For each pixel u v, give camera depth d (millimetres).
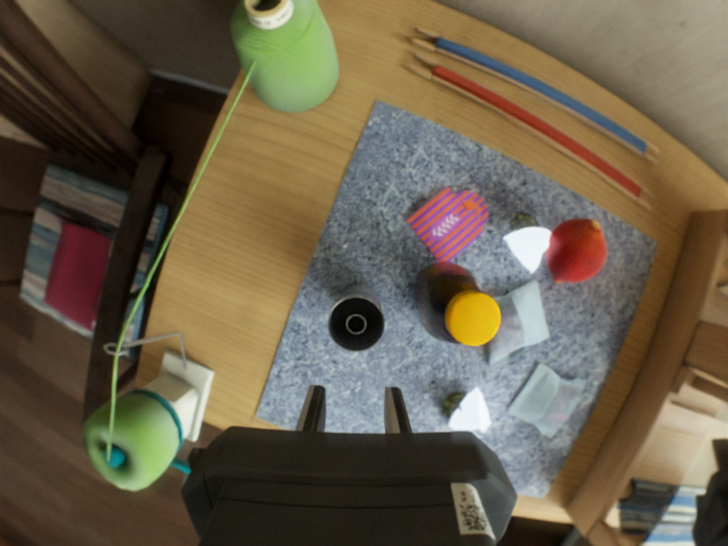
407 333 394
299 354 391
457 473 97
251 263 381
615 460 384
